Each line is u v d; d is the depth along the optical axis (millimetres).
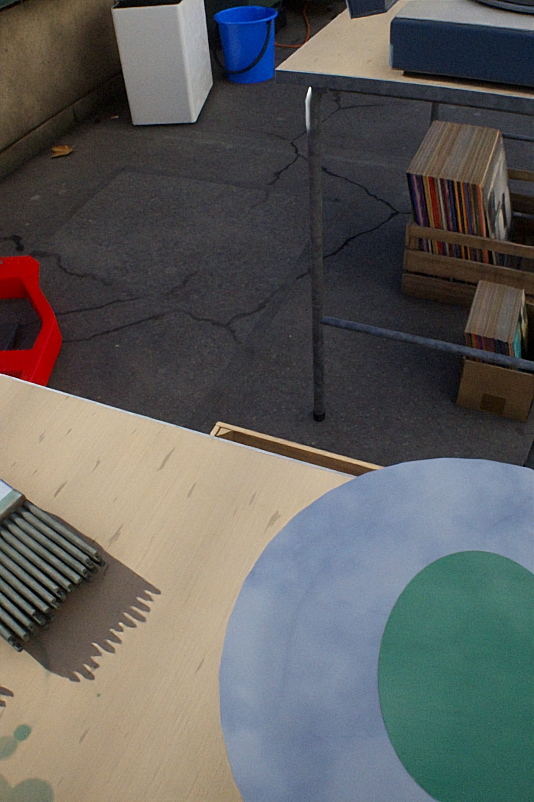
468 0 816
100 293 1729
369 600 147
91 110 2634
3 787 224
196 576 286
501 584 147
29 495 322
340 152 2254
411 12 777
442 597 146
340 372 1469
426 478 168
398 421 1356
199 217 1981
